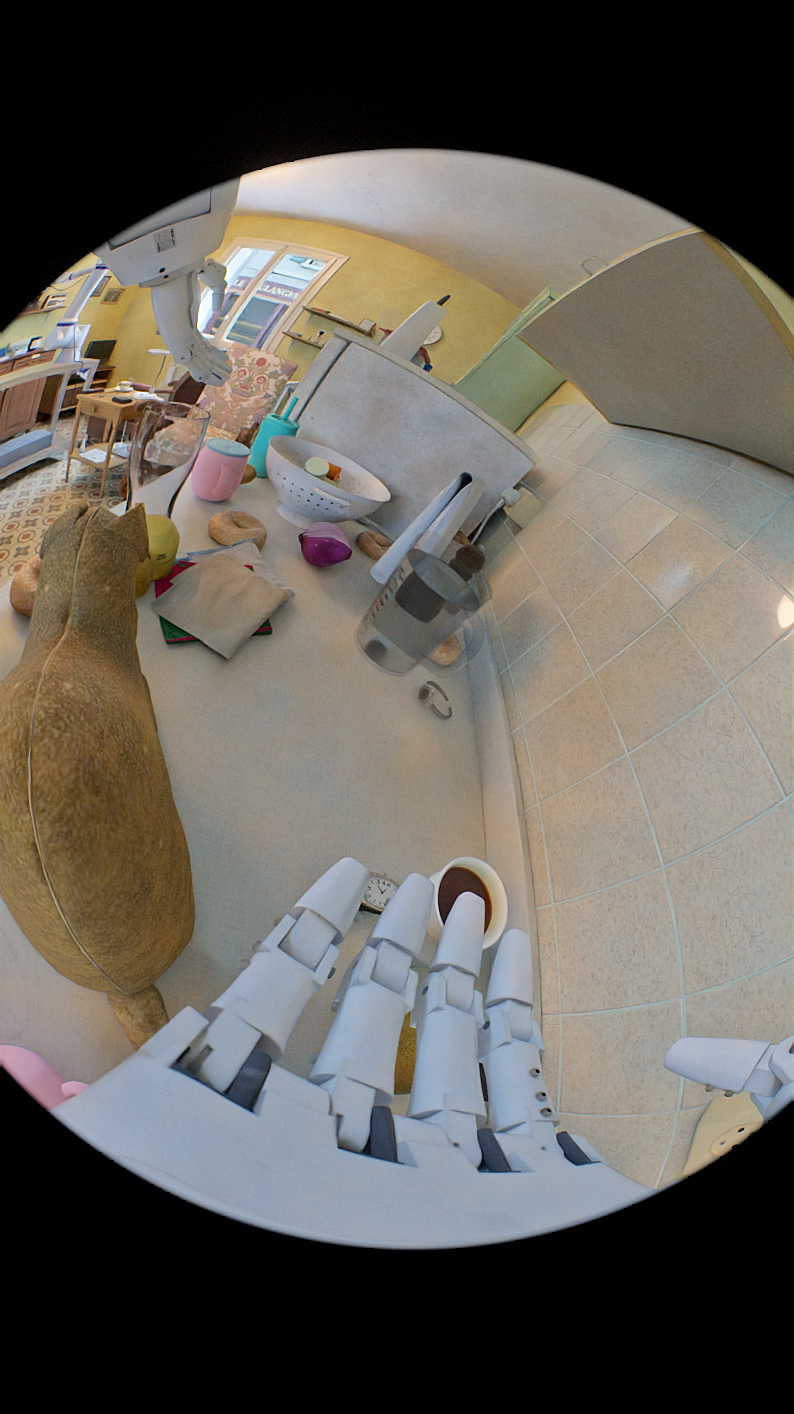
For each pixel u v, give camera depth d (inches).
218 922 6.51
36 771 2.23
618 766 10.71
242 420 53.17
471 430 22.74
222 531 13.83
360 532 24.84
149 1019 2.87
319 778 11.10
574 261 17.86
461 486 15.54
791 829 4.47
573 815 11.46
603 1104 3.49
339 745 12.42
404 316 56.70
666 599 11.23
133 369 51.46
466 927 3.33
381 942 2.72
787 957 2.67
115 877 2.84
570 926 9.12
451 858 12.34
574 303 6.85
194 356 5.66
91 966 2.17
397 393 20.49
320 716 12.65
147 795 4.02
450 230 20.44
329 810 10.61
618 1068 4.30
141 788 3.90
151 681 8.93
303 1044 5.39
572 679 14.55
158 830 4.06
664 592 11.41
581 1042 5.91
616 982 6.57
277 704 11.73
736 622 8.06
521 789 14.39
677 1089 2.29
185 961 5.30
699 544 10.16
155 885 3.63
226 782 8.98
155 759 4.54
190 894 4.87
